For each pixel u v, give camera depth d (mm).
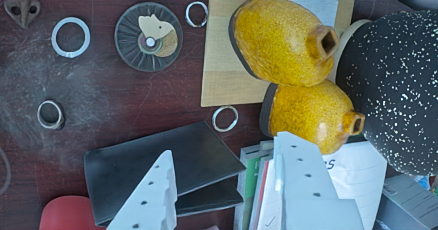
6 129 191
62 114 211
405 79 204
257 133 317
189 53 242
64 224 195
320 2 278
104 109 228
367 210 379
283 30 180
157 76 237
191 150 229
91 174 209
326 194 81
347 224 58
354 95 270
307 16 176
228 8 237
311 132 239
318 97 234
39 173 221
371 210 385
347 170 344
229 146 306
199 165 211
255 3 207
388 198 447
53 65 197
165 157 109
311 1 272
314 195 82
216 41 244
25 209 224
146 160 221
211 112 277
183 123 268
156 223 76
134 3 206
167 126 261
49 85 201
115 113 234
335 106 225
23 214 224
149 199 86
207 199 214
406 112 207
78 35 197
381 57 232
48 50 190
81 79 211
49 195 233
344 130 222
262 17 192
